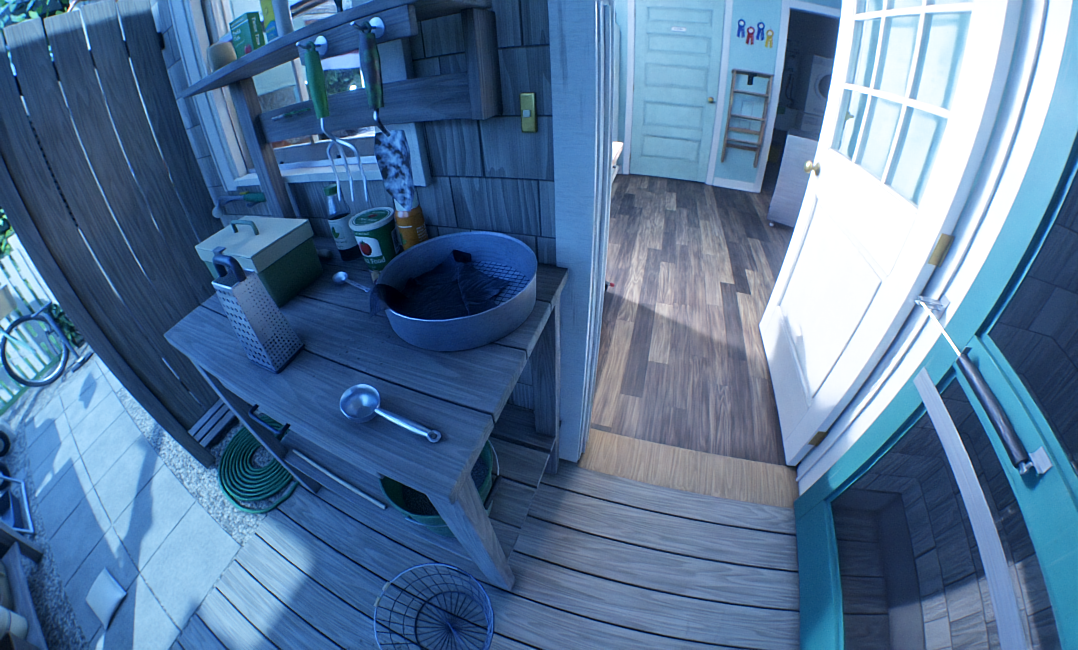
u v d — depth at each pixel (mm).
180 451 1353
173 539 987
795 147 2388
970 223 476
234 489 1208
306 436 634
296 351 637
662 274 2345
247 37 561
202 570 915
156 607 745
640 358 1762
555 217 760
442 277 810
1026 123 282
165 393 1108
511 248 803
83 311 758
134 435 1390
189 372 1218
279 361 600
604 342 1873
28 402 1477
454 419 514
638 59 3259
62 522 872
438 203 863
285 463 1091
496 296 747
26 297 1581
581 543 1087
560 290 787
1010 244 344
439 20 588
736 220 2992
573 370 1025
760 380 1567
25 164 490
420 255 811
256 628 797
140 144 864
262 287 555
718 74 3046
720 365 1673
